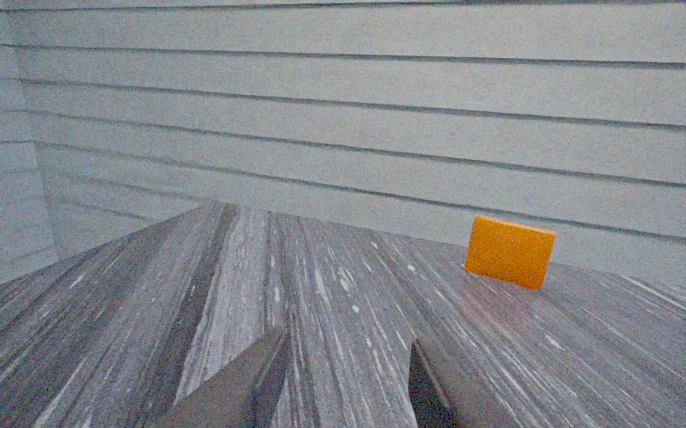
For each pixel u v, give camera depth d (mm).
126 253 494
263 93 979
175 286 421
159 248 515
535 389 302
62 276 426
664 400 299
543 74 752
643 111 706
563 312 419
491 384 304
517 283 476
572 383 311
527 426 266
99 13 1108
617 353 354
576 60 727
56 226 1487
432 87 830
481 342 357
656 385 315
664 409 290
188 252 509
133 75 1120
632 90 706
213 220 637
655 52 675
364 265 504
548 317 407
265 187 1071
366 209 975
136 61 1107
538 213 823
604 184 769
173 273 449
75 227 1430
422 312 401
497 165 834
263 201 1082
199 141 1109
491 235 479
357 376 303
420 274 489
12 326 336
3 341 317
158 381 285
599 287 485
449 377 77
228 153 1080
